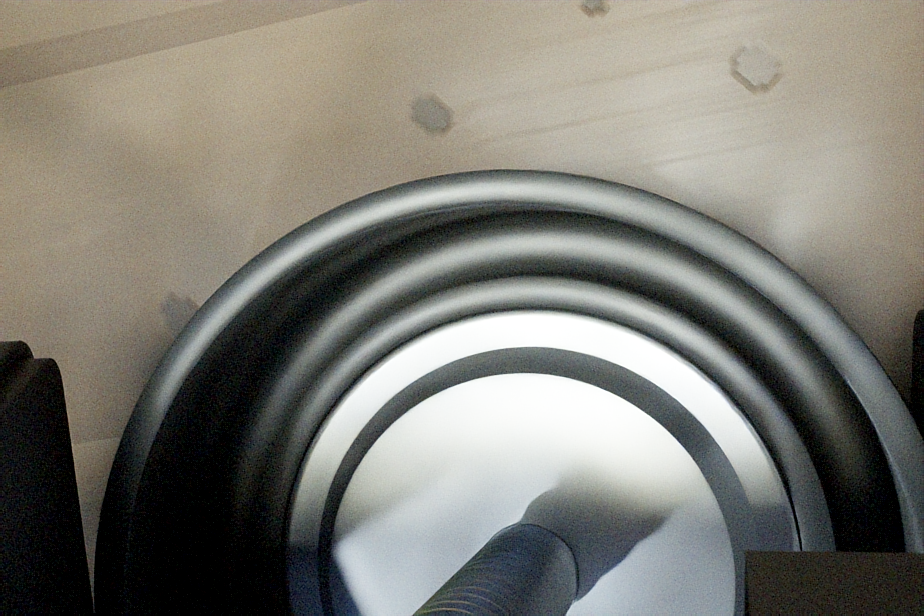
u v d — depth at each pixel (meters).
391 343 0.127
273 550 0.129
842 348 0.108
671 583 0.120
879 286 0.129
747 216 0.131
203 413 0.126
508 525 0.122
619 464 0.121
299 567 0.129
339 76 0.137
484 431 0.123
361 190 0.137
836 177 0.130
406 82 0.136
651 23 0.132
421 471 0.124
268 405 0.136
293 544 0.129
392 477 0.124
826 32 0.130
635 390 0.122
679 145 0.132
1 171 0.143
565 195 0.111
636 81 0.132
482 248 0.132
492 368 0.123
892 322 0.129
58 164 0.142
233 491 0.137
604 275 0.130
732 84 0.131
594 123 0.133
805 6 0.130
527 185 0.112
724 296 0.129
